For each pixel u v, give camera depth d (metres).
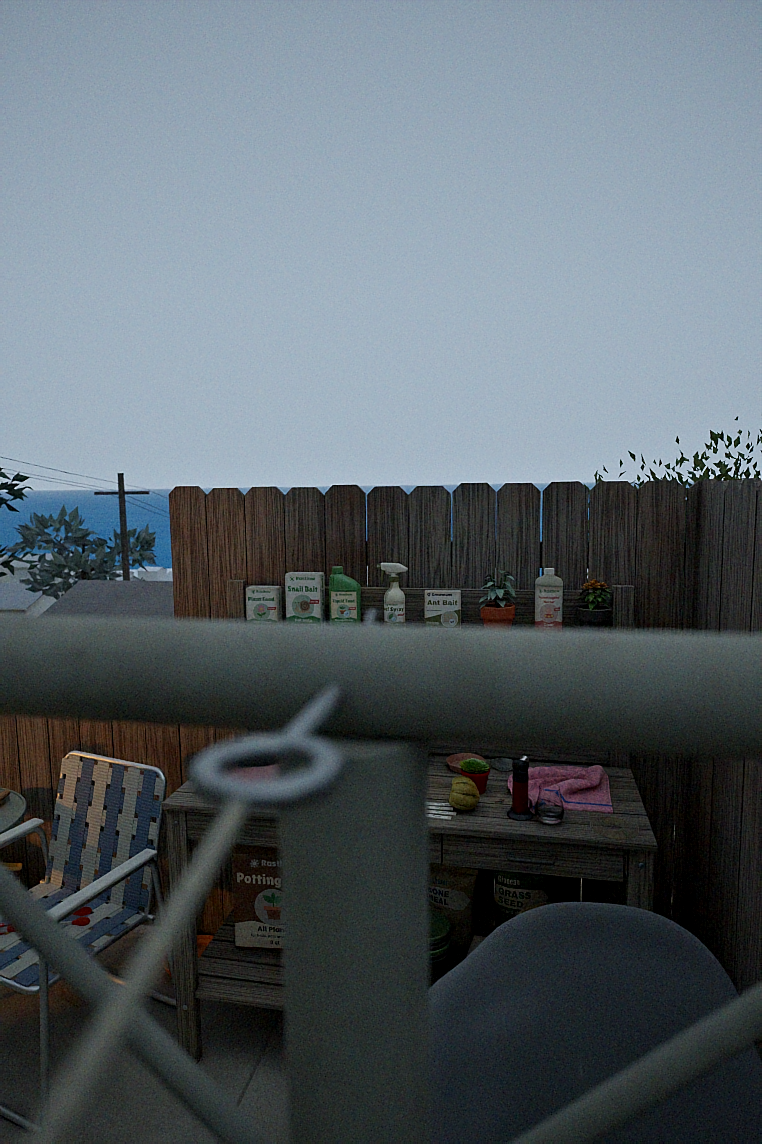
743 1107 0.902
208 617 2.698
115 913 2.368
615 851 1.901
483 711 0.251
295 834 0.267
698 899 2.263
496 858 1.971
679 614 2.348
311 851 0.263
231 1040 2.346
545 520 2.400
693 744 0.241
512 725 0.251
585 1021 1.014
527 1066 0.954
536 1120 0.876
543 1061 0.956
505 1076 0.953
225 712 0.273
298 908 0.270
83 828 2.528
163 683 0.275
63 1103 0.107
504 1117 0.899
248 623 0.286
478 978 1.180
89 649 0.284
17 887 0.327
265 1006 2.182
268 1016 2.450
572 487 2.370
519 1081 0.936
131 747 2.832
